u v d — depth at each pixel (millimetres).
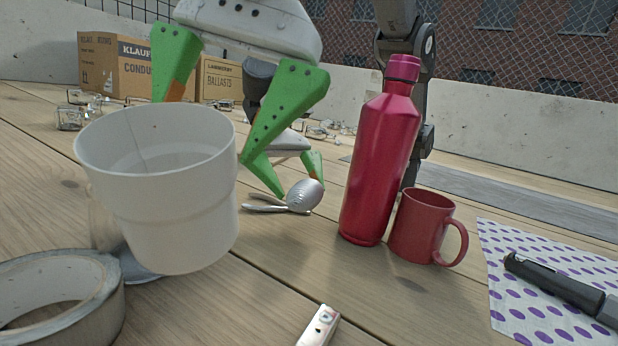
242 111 1723
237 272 324
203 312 263
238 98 2015
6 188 406
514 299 368
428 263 412
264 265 344
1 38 1232
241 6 201
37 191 414
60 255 236
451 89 1534
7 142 573
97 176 144
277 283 318
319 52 208
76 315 186
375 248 431
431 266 411
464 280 391
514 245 533
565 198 1011
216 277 310
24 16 1272
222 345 234
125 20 1620
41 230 332
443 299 344
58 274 237
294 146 465
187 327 245
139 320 243
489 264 446
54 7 1348
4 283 211
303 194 370
